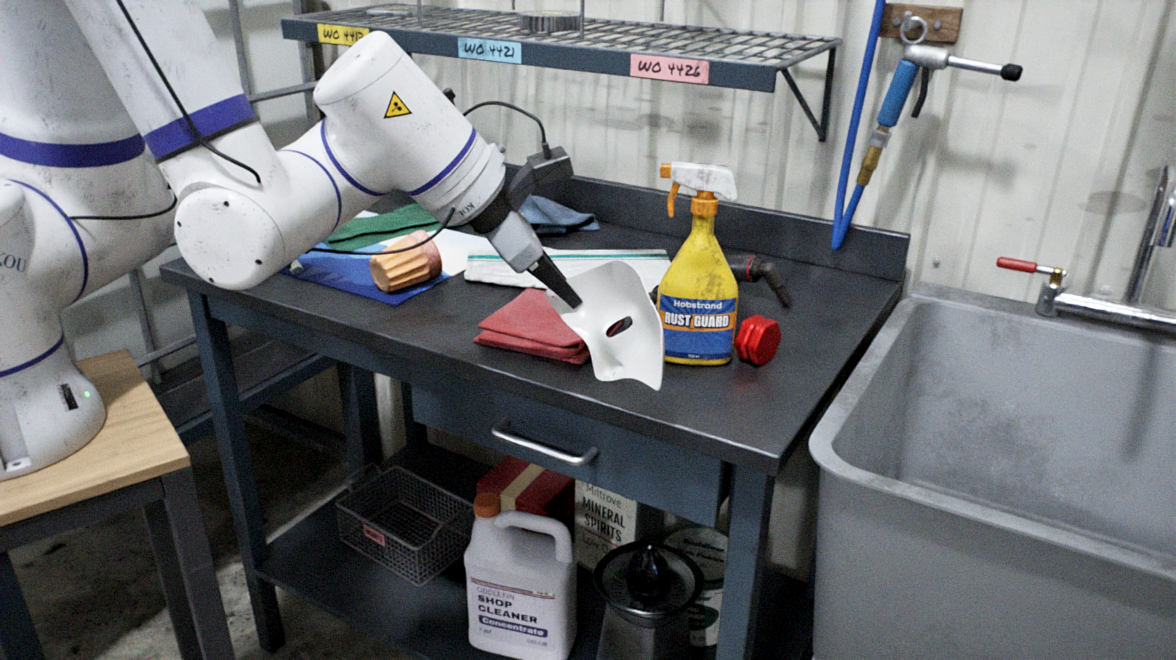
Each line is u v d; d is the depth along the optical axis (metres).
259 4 1.759
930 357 1.406
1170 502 1.291
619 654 1.430
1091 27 1.238
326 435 2.416
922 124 1.406
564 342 1.189
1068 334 1.293
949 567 0.955
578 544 1.782
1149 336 1.261
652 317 0.976
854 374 1.164
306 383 2.531
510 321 1.256
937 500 0.919
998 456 1.401
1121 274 1.339
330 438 2.411
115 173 0.993
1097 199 1.301
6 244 0.872
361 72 0.833
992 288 1.446
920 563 0.972
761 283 1.440
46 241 0.928
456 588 1.737
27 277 0.903
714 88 1.564
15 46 0.902
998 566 0.922
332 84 0.840
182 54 0.747
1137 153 1.269
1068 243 1.362
